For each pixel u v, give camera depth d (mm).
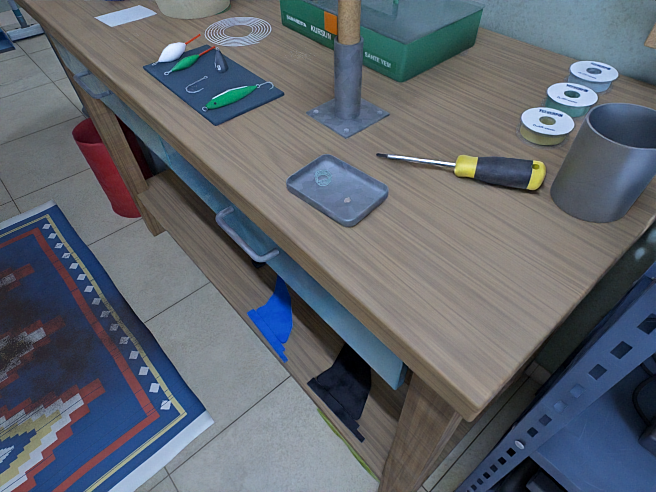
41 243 1667
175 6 860
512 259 444
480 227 475
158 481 1108
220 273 1276
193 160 603
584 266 435
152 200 1499
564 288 418
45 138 2149
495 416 1195
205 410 1219
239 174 547
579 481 601
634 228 468
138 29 854
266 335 1122
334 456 1135
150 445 1161
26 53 2782
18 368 1322
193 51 772
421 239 465
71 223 1744
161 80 703
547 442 634
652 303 366
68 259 1609
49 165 2003
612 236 461
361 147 580
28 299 1492
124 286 1526
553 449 628
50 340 1383
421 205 501
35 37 2942
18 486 1108
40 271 1574
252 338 1374
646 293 365
